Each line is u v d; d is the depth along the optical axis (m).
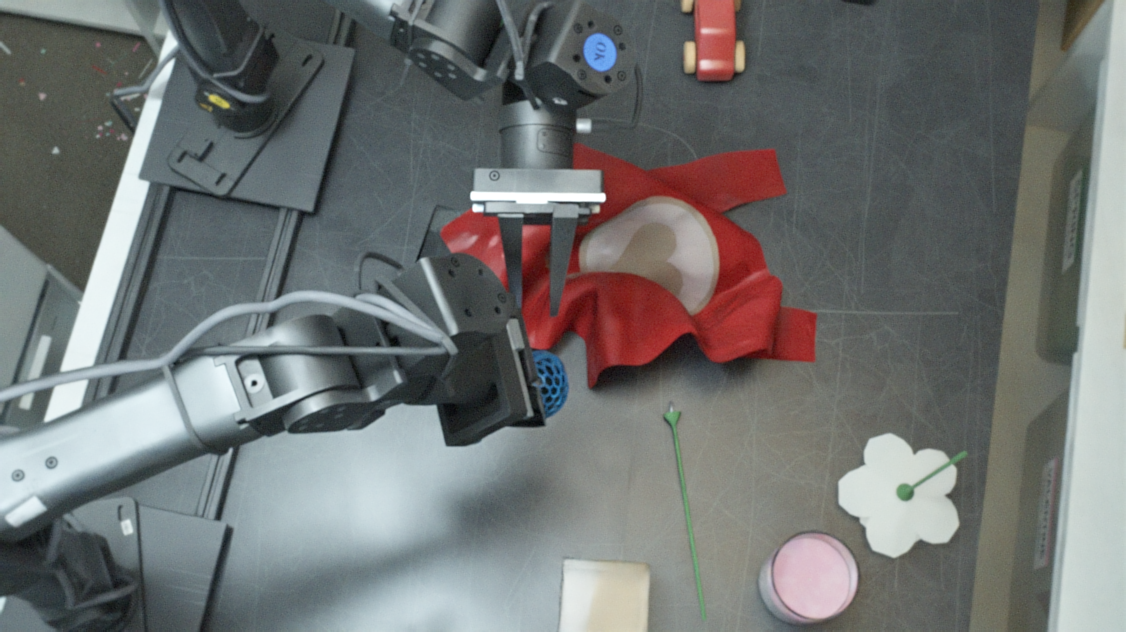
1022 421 1.760
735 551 1.268
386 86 1.413
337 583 1.265
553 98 0.971
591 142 1.391
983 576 1.703
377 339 0.842
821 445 1.296
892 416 1.303
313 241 1.364
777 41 1.422
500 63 0.959
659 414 1.307
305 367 0.812
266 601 1.261
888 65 1.412
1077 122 1.844
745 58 1.416
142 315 1.344
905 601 1.252
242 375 0.822
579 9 0.938
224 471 1.277
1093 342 1.428
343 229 1.368
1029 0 1.431
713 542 1.271
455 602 1.258
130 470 0.812
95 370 0.812
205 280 1.354
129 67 2.428
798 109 1.399
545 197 0.986
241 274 1.355
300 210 1.351
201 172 1.349
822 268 1.348
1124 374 1.418
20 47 2.443
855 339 1.326
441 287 0.832
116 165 2.373
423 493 1.288
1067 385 1.773
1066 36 1.890
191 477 1.296
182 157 1.361
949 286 1.340
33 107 2.408
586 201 0.997
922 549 1.266
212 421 0.808
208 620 1.257
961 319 1.330
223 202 1.378
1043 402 1.766
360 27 1.434
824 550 1.213
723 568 1.263
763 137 1.390
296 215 1.351
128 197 1.384
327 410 0.822
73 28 2.453
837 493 1.282
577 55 0.937
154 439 0.809
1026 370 1.779
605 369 1.321
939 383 1.312
